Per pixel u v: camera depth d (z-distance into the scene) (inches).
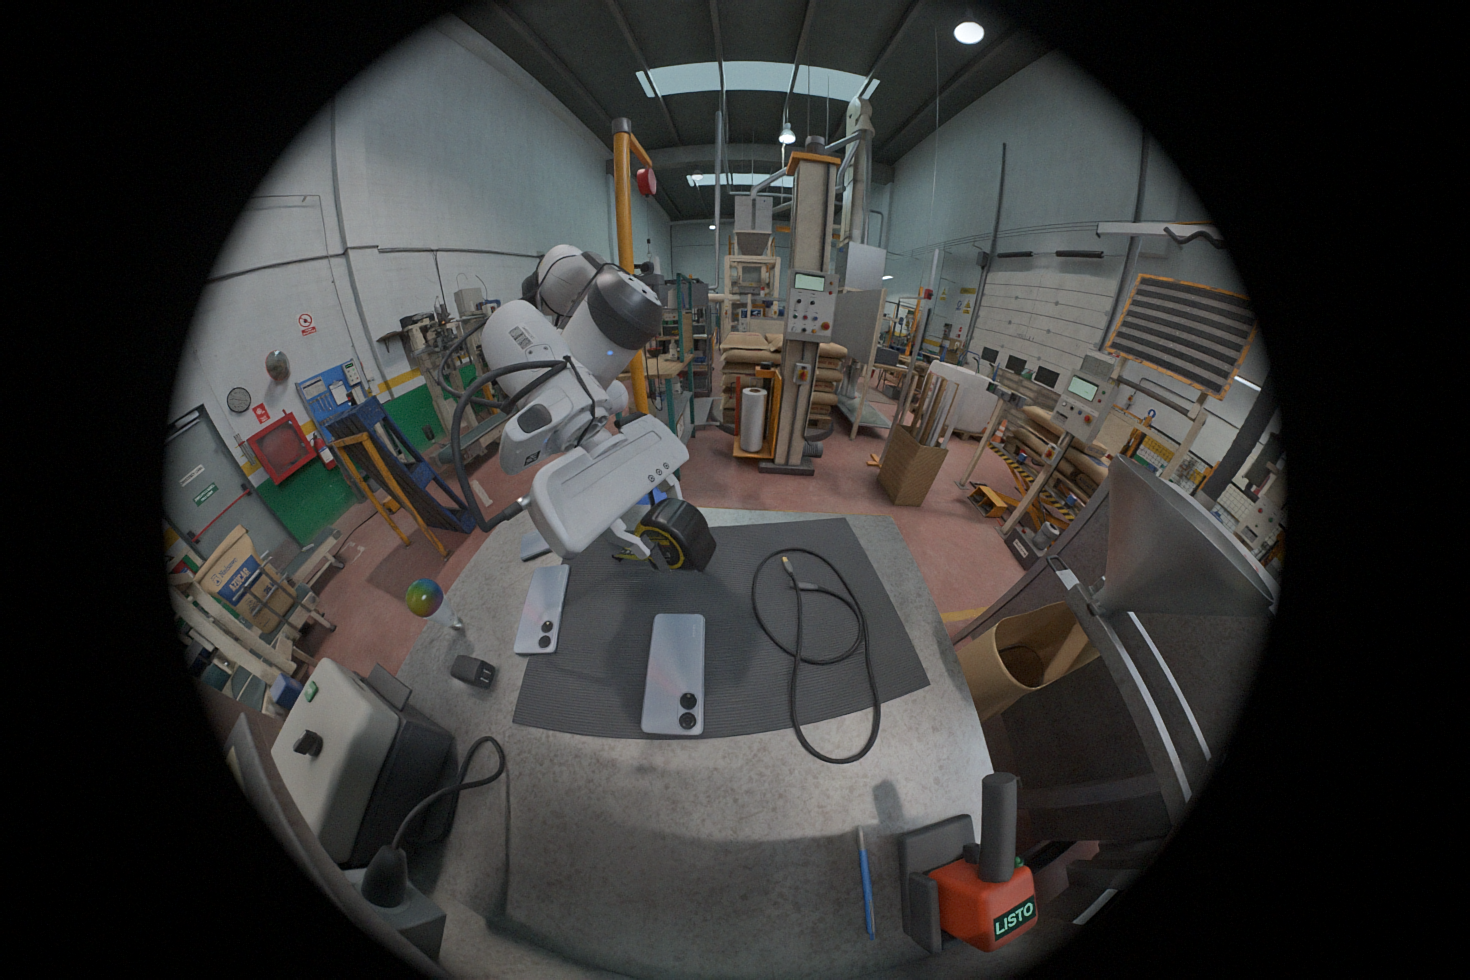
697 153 202.34
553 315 20.41
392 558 50.31
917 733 8.83
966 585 50.46
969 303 159.99
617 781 7.78
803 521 21.18
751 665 12.51
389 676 6.31
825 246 45.58
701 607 15.26
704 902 3.90
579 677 11.39
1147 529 3.78
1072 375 34.17
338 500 60.47
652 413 72.78
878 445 107.56
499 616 13.51
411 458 102.53
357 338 55.72
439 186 56.32
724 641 13.59
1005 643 15.50
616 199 30.07
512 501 74.54
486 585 15.18
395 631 34.41
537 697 10.14
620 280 8.70
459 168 59.68
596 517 8.36
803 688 11.43
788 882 4.49
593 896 3.52
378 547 52.49
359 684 4.58
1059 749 9.22
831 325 54.96
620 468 9.86
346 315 45.12
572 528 7.58
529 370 7.88
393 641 32.49
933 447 61.02
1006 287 114.00
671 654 12.60
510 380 7.95
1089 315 58.76
